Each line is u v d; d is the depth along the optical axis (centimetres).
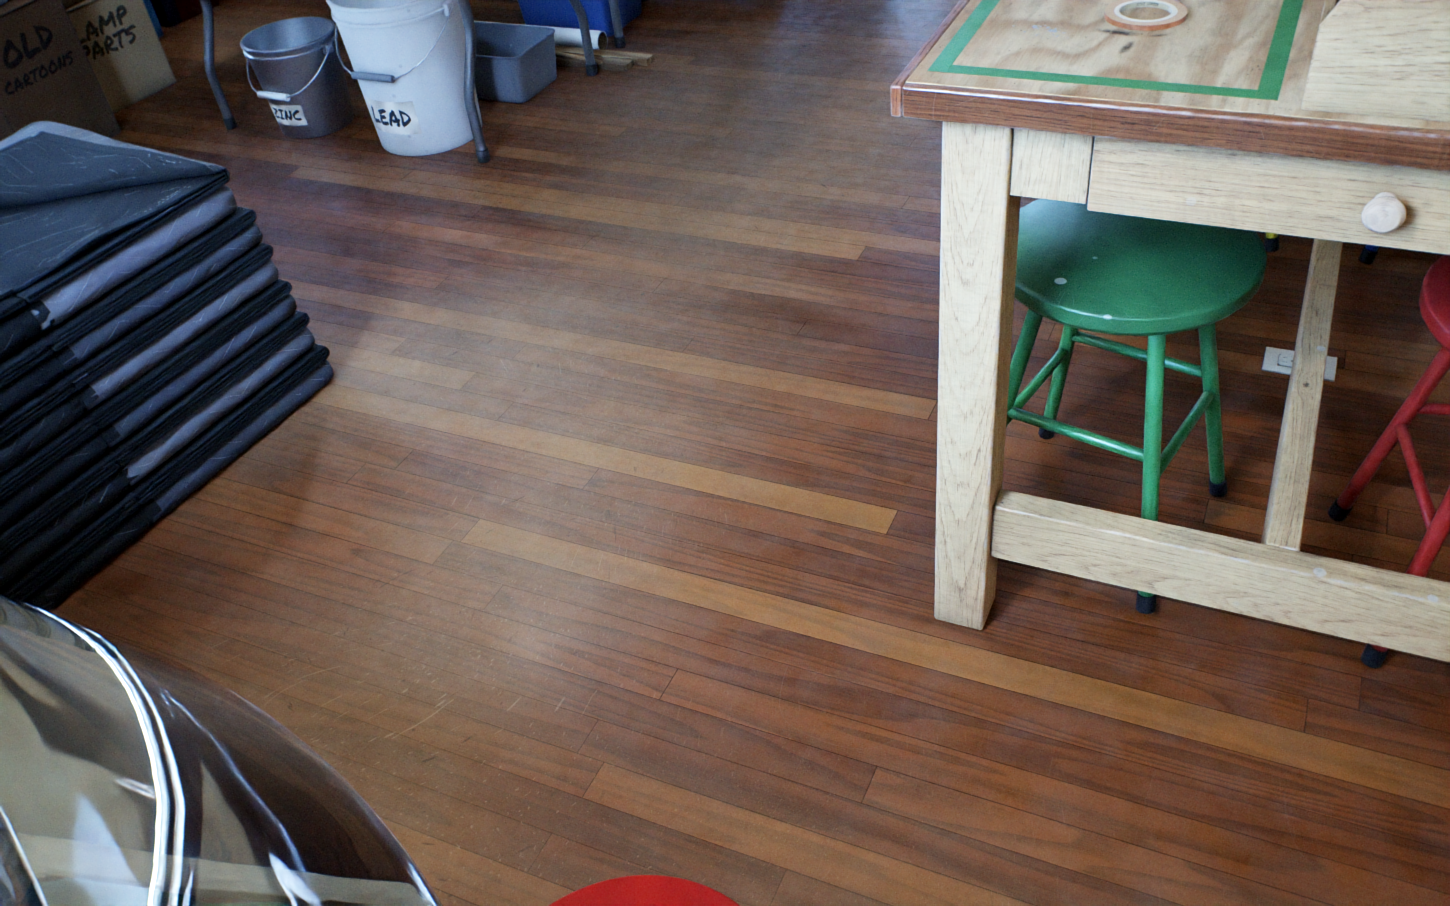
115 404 182.1
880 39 328.9
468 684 163.8
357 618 175.4
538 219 265.5
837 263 240.3
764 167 275.6
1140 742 147.5
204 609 179.5
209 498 199.8
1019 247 150.6
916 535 178.7
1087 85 110.0
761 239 250.3
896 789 145.3
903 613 167.0
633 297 237.0
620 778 149.9
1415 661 153.3
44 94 301.2
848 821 142.5
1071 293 141.7
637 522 186.2
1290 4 120.6
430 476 199.3
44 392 172.4
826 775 147.7
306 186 288.5
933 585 170.6
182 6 389.0
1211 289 139.8
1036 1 127.2
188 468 197.1
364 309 242.3
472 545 185.4
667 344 223.3
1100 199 115.9
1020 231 153.6
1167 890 132.4
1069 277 144.4
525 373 220.0
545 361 222.4
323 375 219.9
